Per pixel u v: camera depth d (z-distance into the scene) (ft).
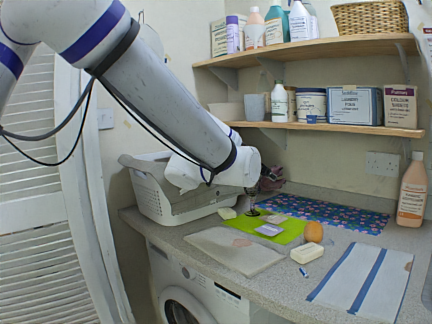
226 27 3.721
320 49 2.904
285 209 3.520
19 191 2.146
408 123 2.322
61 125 1.043
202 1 4.222
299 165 4.049
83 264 2.696
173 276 3.231
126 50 1.061
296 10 2.857
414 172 2.430
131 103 1.234
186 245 2.637
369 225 2.750
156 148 4.042
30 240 2.237
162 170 2.729
